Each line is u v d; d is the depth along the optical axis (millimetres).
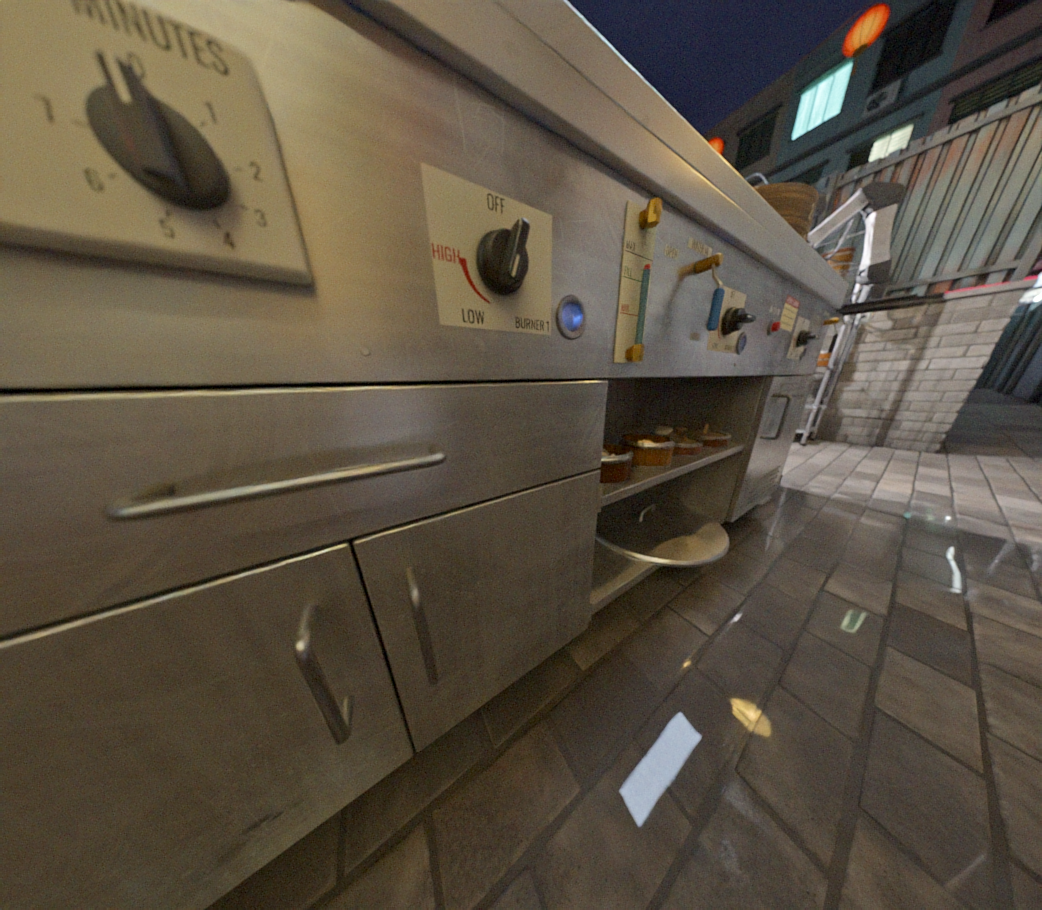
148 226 122
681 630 580
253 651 203
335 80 154
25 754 153
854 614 608
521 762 384
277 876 299
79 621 151
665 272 359
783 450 966
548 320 277
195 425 155
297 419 180
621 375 366
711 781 362
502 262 213
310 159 157
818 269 651
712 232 392
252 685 209
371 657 260
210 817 218
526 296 256
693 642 553
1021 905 273
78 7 101
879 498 1173
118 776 179
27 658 144
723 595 669
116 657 163
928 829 320
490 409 259
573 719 432
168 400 147
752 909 275
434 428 233
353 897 286
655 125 272
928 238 1728
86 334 132
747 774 367
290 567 201
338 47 151
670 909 276
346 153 165
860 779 362
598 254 290
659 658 523
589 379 358
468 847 315
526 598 370
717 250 412
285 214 144
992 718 420
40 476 131
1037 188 1428
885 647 535
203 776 207
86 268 127
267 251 144
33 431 127
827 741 398
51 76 102
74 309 128
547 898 283
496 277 219
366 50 158
